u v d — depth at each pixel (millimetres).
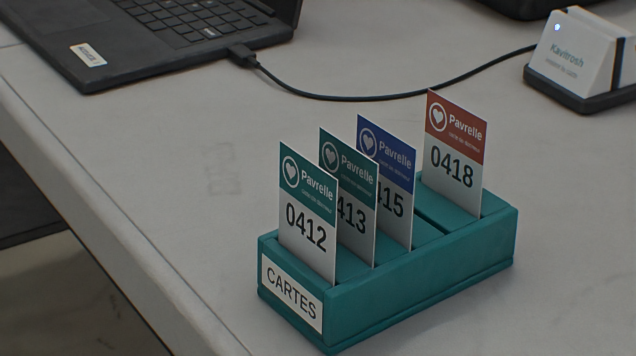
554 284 713
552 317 683
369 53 1018
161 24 1019
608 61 919
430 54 1021
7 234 2227
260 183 809
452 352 650
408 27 1075
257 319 670
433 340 659
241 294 692
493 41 1052
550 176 834
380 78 972
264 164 834
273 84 954
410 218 664
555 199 805
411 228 666
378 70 986
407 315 674
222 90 940
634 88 942
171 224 758
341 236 673
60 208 844
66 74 940
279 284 666
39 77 949
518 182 824
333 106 922
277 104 921
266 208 780
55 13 1037
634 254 747
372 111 916
